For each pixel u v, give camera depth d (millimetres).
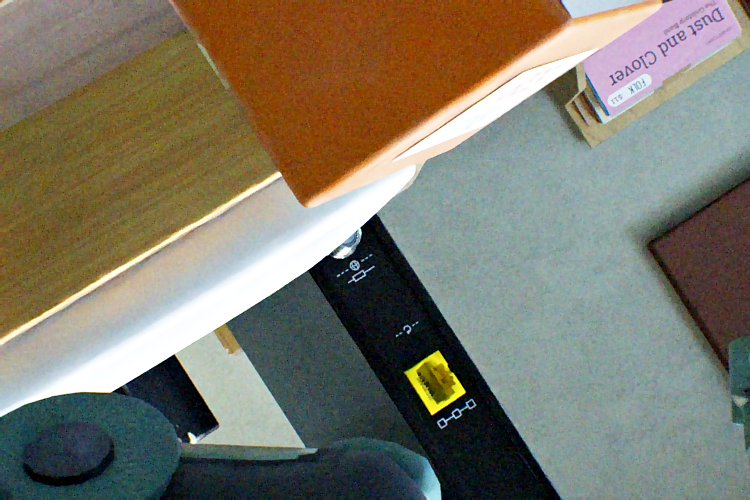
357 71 180
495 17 174
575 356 3510
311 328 543
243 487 95
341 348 529
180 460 97
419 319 522
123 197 315
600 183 3538
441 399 527
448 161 3528
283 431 3476
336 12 179
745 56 3570
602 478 3495
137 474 95
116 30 919
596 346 3514
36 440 98
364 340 516
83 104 323
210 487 95
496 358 3504
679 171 3546
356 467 95
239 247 321
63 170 316
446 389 525
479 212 3523
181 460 97
